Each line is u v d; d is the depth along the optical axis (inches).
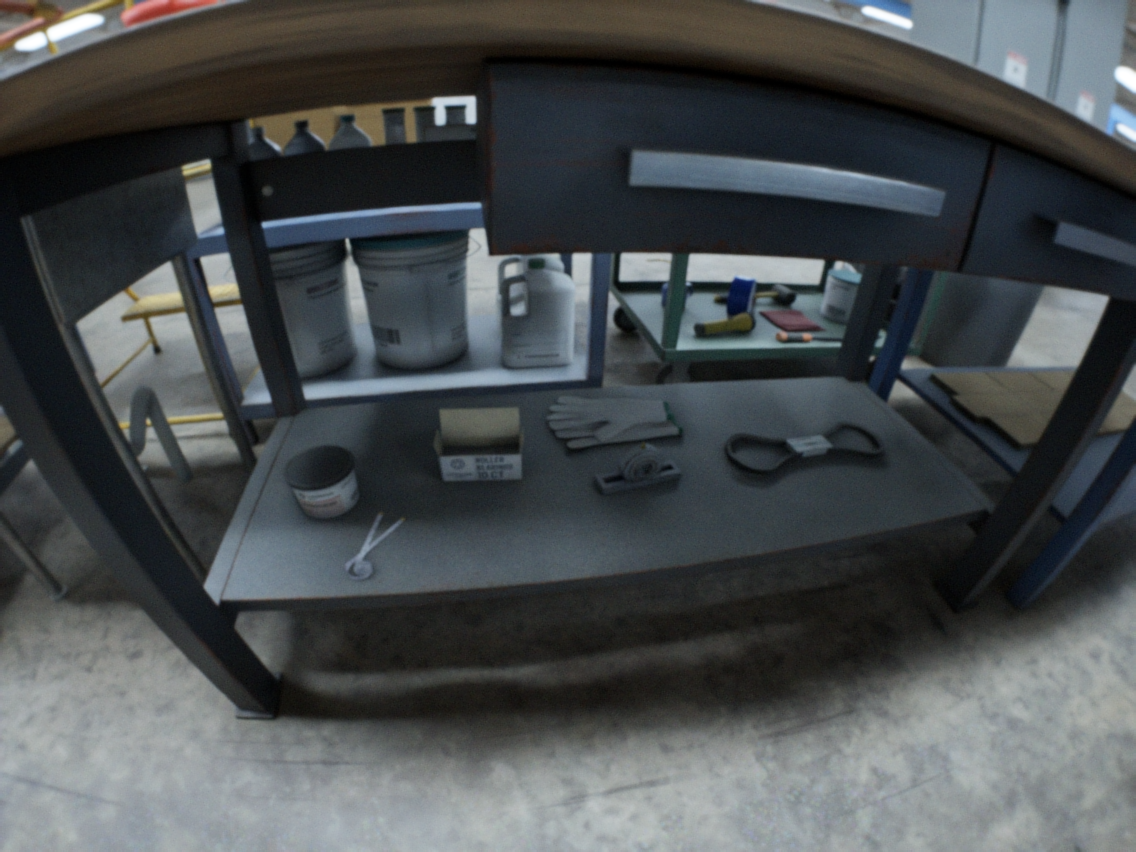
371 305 49.72
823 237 14.35
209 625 22.56
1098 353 21.31
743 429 39.27
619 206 13.11
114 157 15.98
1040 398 44.44
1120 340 19.69
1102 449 37.74
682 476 34.44
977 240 14.91
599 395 43.09
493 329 62.05
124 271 23.68
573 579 27.15
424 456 35.82
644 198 13.05
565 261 61.93
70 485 14.83
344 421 39.34
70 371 14.48
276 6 7.33
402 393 49.58
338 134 43.61
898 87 9.84
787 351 55.81
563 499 32.42
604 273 45.16
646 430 38.40
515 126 11.45
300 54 8.09
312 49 8.08
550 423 39.16
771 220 13.84
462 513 31.18
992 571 30.83
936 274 65.08
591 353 50.06
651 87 11.20
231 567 26.64
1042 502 26.35
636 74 10.95
